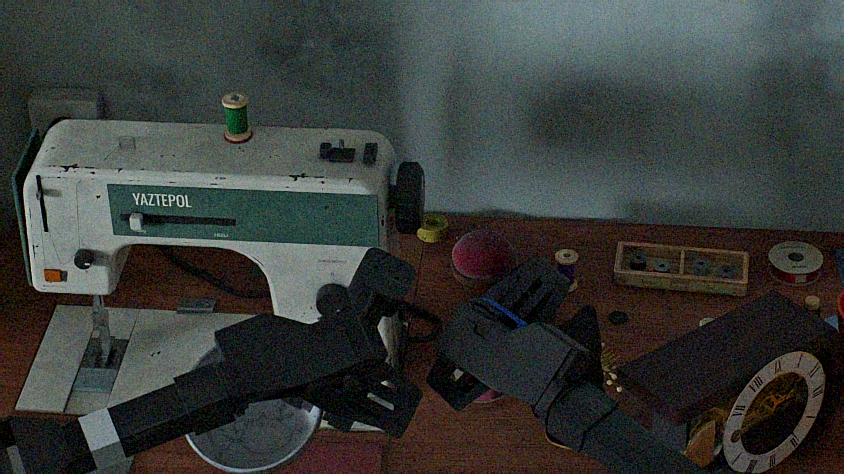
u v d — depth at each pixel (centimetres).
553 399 154.6
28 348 214.4
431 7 218.9
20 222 198.1
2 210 241.9
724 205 229.6
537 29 219.0
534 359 156.2
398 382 167.0
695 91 221.3
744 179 227.3
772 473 195.0
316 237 194.3
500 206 233.2
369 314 166.0
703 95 221.4
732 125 223.3
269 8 221.1
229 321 217.4
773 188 227.5
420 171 195.1
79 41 226.4
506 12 218.2
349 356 154.6
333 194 191.1
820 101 220.1
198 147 196.1
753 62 218.3
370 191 190.8
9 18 225.6
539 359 156.0
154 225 195.7
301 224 193.6
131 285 223.4
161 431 152.2
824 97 219.8
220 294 221.6
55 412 205.8
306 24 221.8
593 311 195.4
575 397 155.1
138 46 225.9
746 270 219.5
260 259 196.8
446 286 221.8
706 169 227.1
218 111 229.9
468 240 221.4
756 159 225.5
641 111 223.6
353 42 222.5
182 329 216.4
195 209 194.0
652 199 230.3
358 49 223.0
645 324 215.3
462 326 159.6
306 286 198.1
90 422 153.2
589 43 219.3
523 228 230.7
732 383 186.6
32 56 228.3
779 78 219.1
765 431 196.8
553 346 155.7
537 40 219.8
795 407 199.7
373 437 201.2
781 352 190.0
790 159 225.0
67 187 194.3
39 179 194.1
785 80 219.1
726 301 218.2
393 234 199.7
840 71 217.6
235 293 220.9
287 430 180.0
